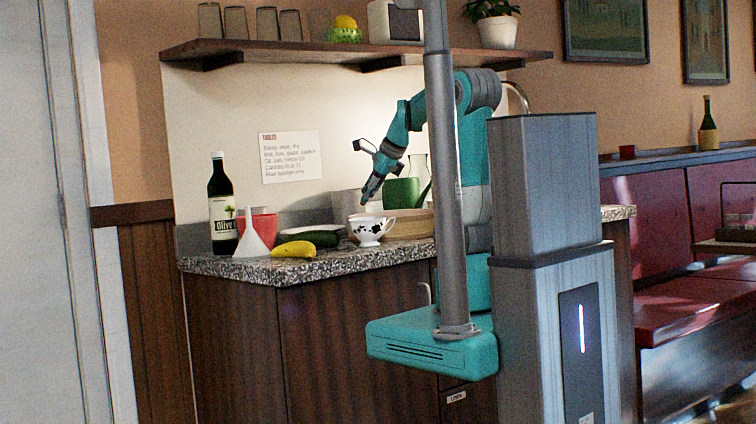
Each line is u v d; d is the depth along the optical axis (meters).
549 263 1.332
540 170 1.338
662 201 3.371
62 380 1.908
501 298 1.369
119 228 1.979
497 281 1.371
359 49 2.148
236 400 1.901
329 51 2.084
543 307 1.326
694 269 3.661
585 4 3.199
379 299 1.863
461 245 1.372
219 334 1.930
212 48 1.864
